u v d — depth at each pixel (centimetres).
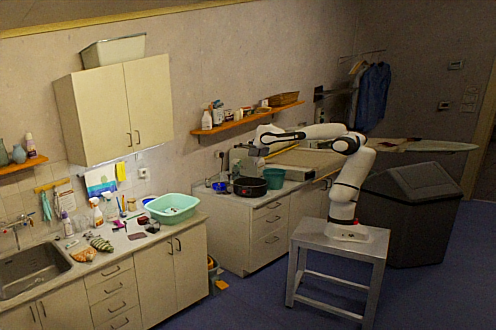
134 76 175.5
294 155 256.9
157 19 209.2
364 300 193.2
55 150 202.2
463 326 163.4
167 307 200.3
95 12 177.6
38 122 192.7
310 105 302.8
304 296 207.1
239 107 262.7
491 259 201.4
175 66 224.9
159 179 245.7
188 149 250.5
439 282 193.4
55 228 216.2
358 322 169.9
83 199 219.8
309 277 222.8
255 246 222.9
